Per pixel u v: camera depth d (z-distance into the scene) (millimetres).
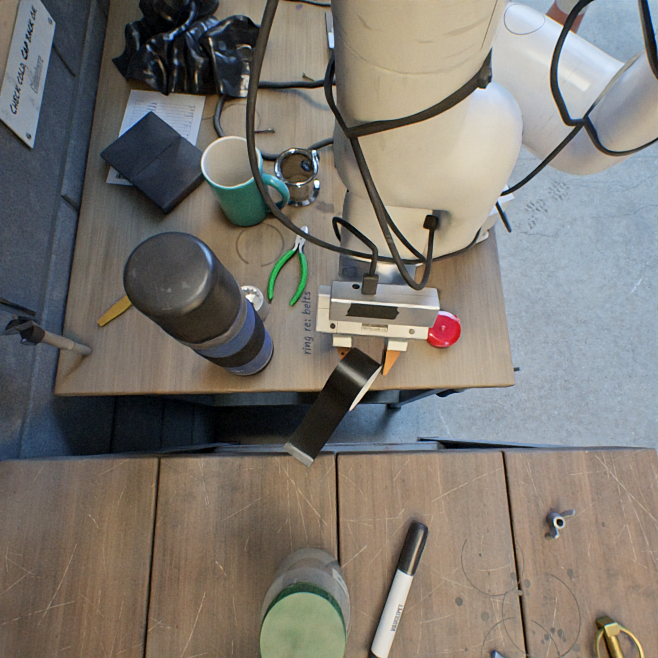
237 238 562
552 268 1396
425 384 514
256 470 411
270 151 596
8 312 460
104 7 669
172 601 382
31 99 490
